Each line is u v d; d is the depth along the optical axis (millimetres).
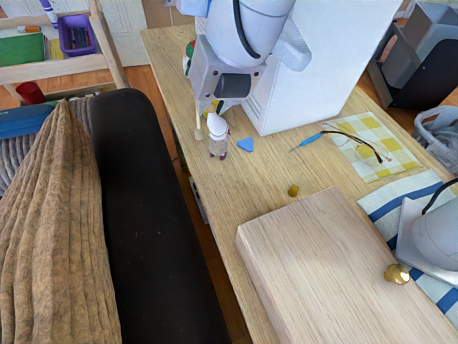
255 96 473
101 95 569
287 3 198
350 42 391
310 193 436
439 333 260
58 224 292
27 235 278
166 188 449
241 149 485
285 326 258
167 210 418
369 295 278
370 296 278
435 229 347
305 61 254
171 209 424
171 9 1735
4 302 241
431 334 259
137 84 1723
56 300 245
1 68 603
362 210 422
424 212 391
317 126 537
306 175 458
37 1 1370
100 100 559
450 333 261
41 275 256
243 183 439
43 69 638
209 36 235
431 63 1405
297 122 518
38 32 760
